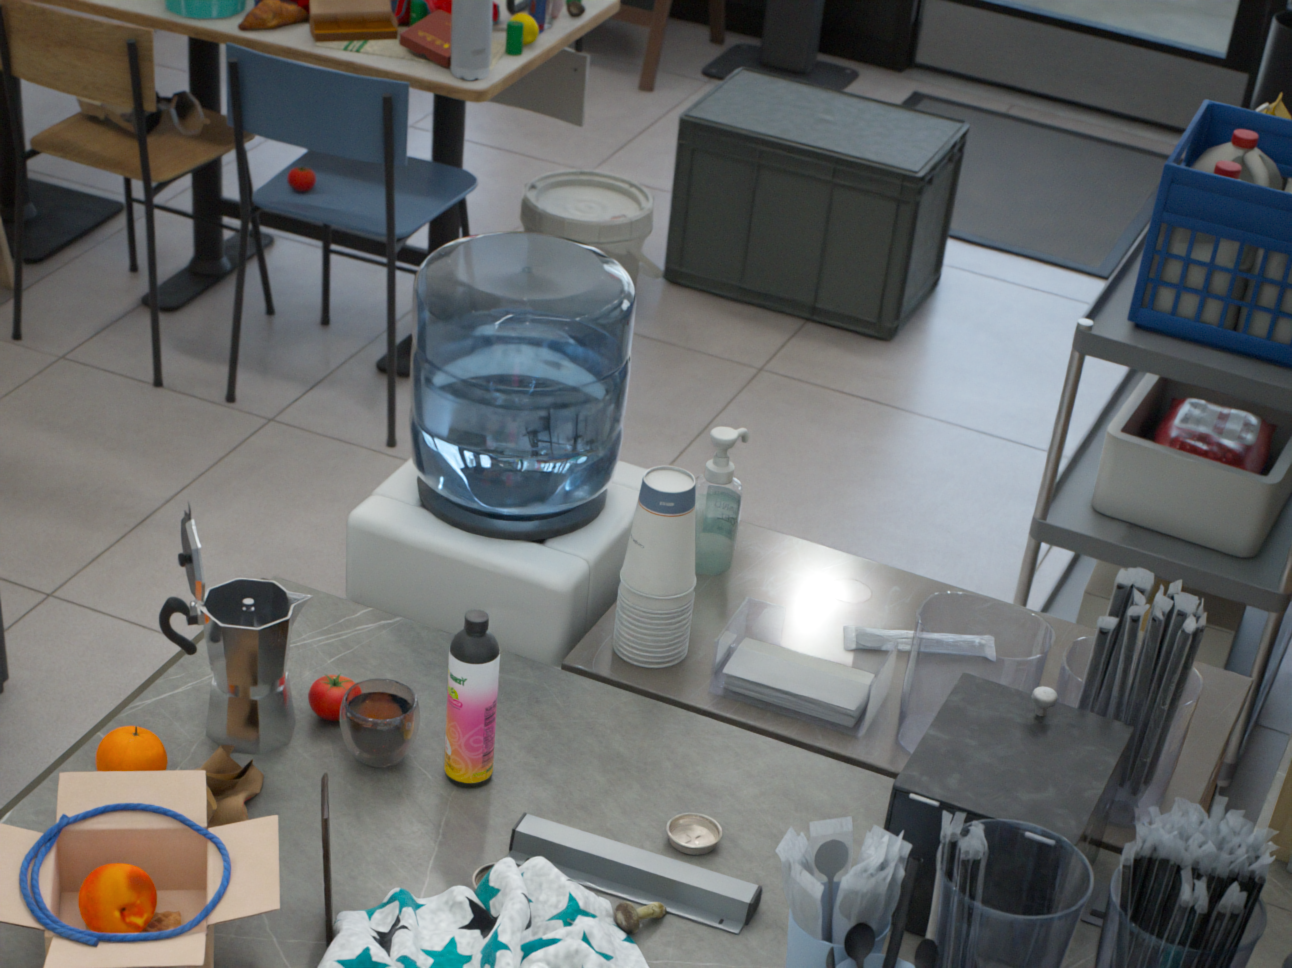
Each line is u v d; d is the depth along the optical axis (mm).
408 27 4696
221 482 4693
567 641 2786
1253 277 3509
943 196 5436
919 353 5378
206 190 5238
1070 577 4384
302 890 2355
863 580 2906
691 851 2444
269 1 4608
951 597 2893
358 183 4776
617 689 2666
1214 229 3486
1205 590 3748
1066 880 2255
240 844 2251
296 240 5582
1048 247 5888
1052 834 2231
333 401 4984
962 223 5957
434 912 2335
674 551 2623
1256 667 3797
